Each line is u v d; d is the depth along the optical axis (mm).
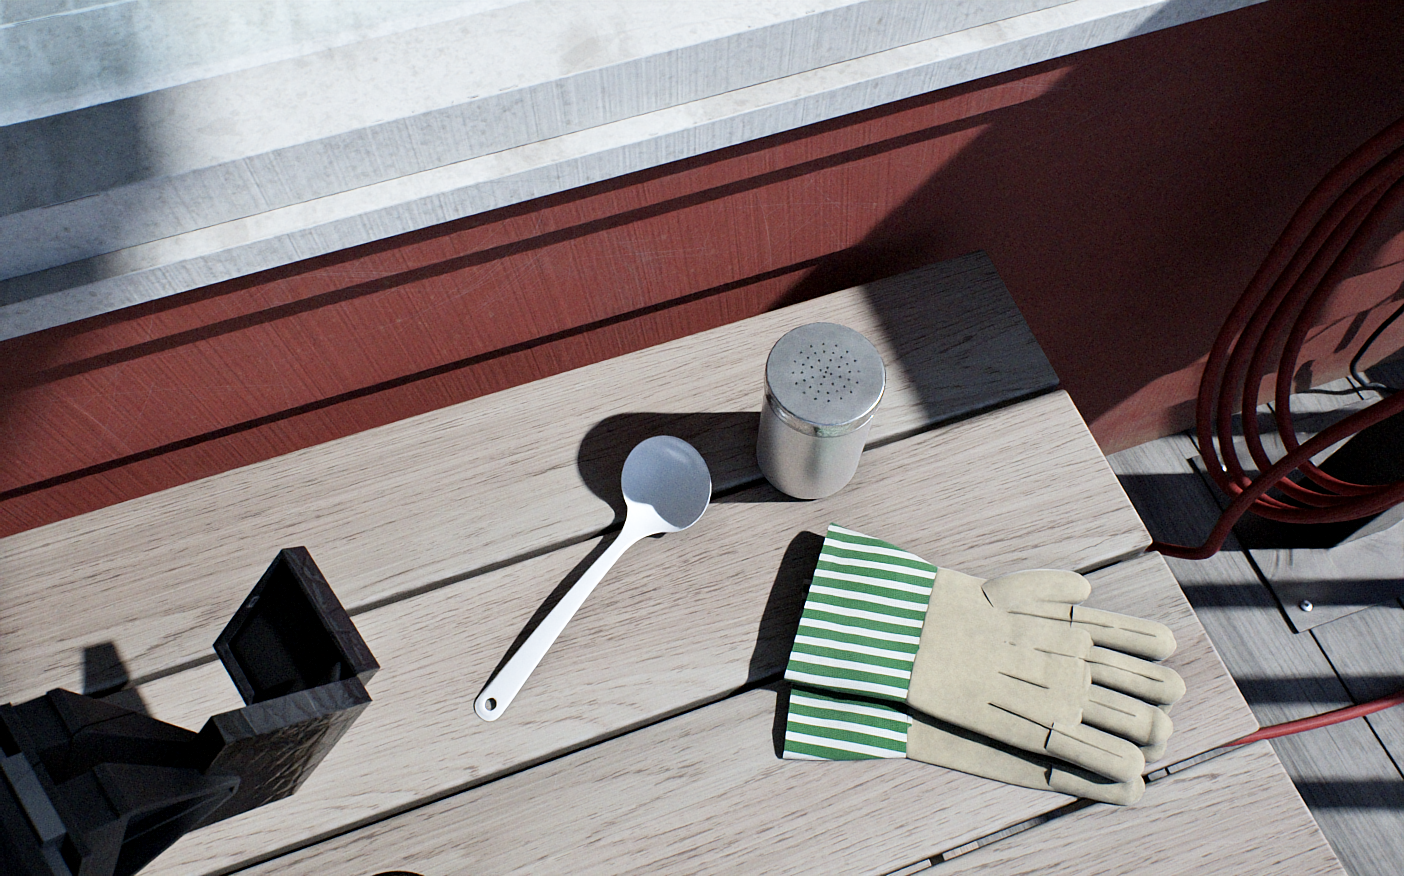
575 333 901
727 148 756
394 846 711
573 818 720
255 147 636
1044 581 768
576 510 816
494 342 859
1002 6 740
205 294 707
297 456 835
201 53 668
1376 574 1573
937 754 735
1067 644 748
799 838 715
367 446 839
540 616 780
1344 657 1525
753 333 886
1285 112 964
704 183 776
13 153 633
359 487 824
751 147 763
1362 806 1437
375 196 683
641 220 802
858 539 784
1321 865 710
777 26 686
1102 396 1455
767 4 689
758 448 814
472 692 756
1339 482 1235
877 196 870
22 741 450
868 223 895
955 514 817
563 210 751
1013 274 1074
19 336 684
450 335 835
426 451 837
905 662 742
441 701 753
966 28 747
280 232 671
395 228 700
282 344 783
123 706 751
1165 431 1659
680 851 711
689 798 725
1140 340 1307
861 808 723
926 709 735
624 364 873
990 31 749
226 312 725
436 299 798
